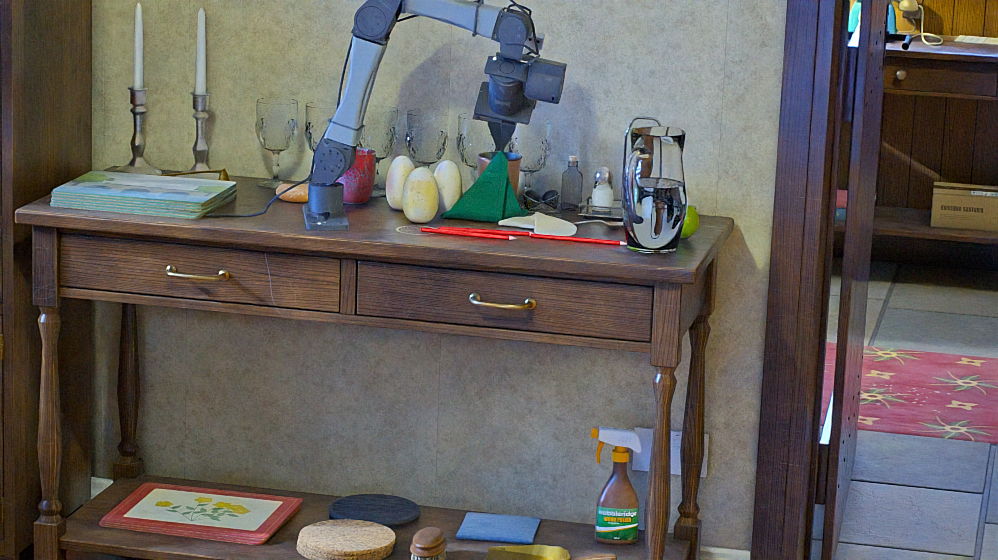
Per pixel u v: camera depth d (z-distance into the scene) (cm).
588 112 479.4
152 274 455.4
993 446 616.6
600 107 478.6
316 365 503.2
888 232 773.1
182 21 494.0
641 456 490.9
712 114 474.0
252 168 497.3
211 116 496.9
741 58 470.5
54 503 470.5
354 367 501.5
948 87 759.8
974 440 618.7
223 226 448.4
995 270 808.1
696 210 478.7
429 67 484.6
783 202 473.5
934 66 759.4
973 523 556.0
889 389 661.0
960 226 777.1
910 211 801.7
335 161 451.4
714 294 476.0
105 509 489.1
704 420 481.6
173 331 508.7
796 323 478.0
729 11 469.1
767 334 479.7
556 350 491.1
